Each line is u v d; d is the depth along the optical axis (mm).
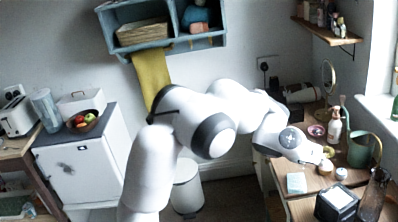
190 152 2110
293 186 1057
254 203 1965
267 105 781
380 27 1008
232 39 1675
